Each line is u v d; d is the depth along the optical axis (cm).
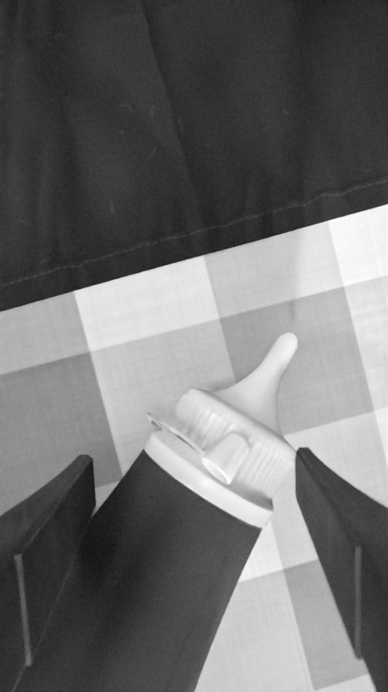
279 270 17.9
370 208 18.0
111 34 17.2
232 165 17.6
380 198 18.0
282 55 17.6
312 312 18.0
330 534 10.9
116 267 17.4
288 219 17.8
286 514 18.1
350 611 9.6
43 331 17.3
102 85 17.2
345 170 17.9
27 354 17.3
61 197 17.2
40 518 10.8
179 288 17.6
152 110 17.3
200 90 17.4
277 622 18.1
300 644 18.2
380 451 18.3
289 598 18.1
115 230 17.3
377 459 18.3
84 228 17.3
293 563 18.1
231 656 18.0
